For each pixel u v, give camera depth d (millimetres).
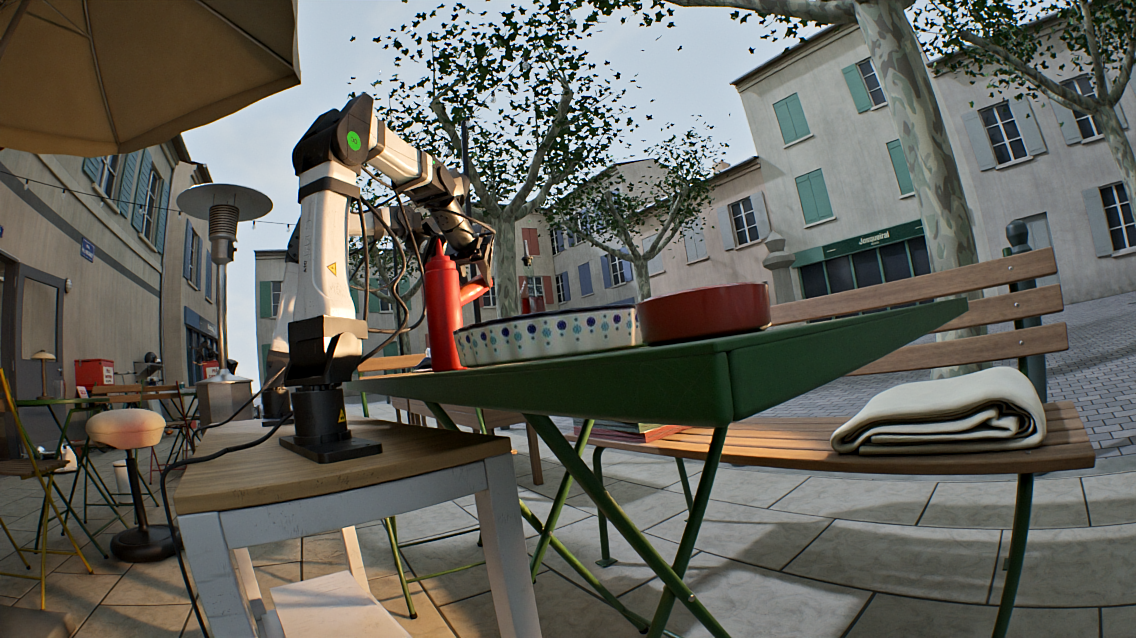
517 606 405
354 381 737
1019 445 415
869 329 150
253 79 1484
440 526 1789
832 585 872
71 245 3176
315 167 473
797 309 1159
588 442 1318
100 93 1163
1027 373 603
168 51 1169
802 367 112
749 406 95
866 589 800
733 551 1221
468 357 457
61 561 798
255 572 1204
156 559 1093
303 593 713
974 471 453
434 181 711
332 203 478
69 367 3083
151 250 6234
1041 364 931
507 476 430
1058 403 500
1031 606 427
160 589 906
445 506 2084
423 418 4464
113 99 1234
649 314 314
